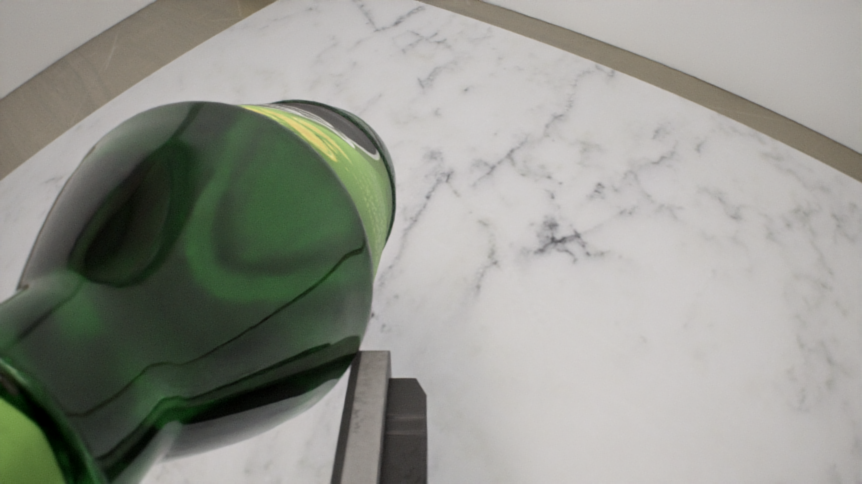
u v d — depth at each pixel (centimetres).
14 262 46.9
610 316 38.0
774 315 36.4
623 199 44.6
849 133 45.5
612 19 57.0
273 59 63.3
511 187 46.5
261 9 72.4
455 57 59.5
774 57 46.9
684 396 33.7
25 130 61.9
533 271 41.0
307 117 13.5
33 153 58.2
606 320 37.8
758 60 48.3
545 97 53.7
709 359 35.0
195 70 64.1
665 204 43.8
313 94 57.7
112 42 73.5
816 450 30.0
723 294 38.0
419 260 42.6
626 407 33.7
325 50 63.2
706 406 33.0
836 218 41.2
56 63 72.6
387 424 9.9
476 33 62.4
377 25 65.7
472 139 50.7
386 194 16.7
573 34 61.0
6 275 46.0
